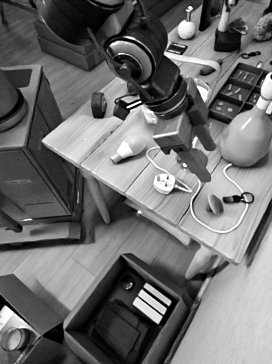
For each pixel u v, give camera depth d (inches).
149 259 50.81
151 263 50.37
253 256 23.47
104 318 42.19
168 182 25.36
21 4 92.55
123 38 11.48
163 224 47.80
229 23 43.69
